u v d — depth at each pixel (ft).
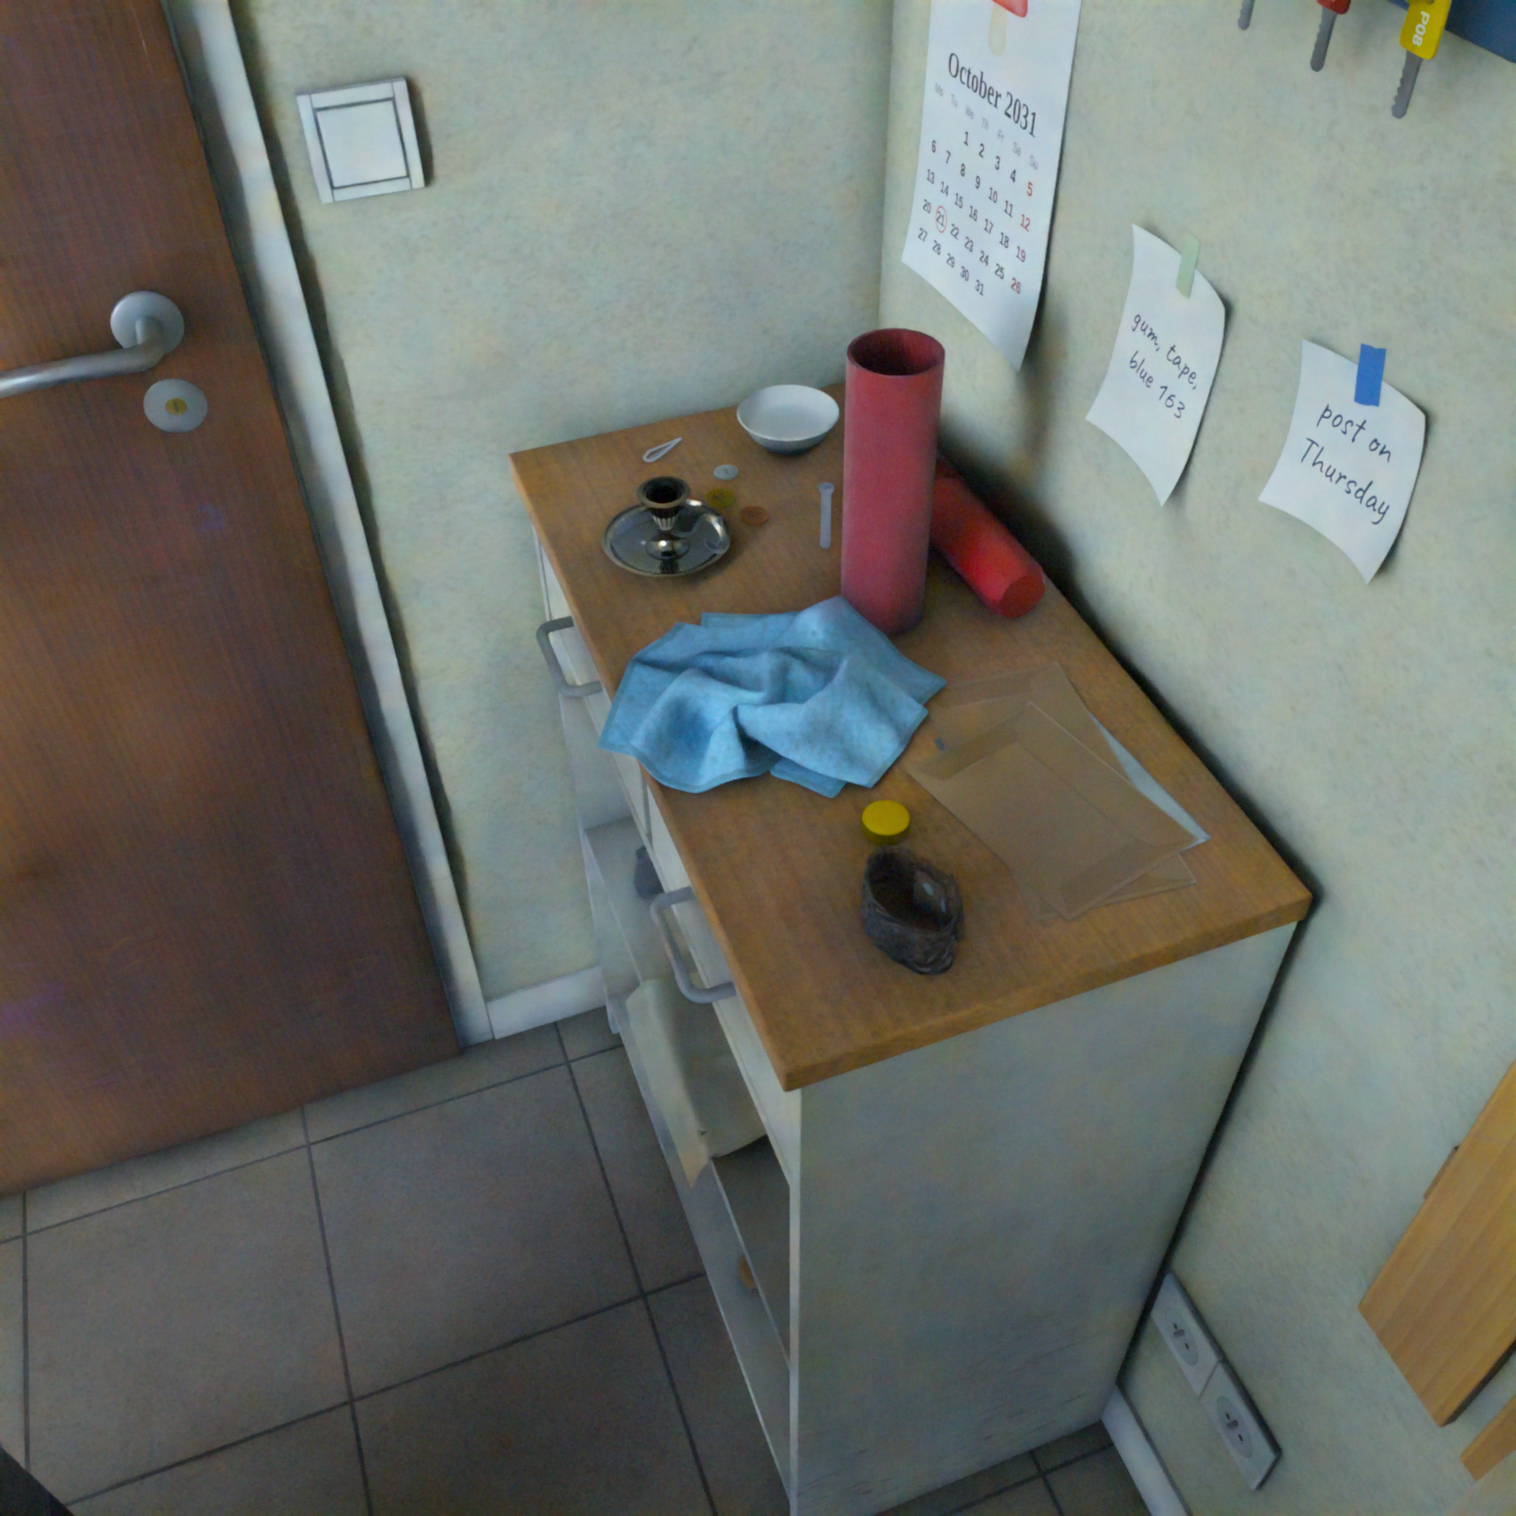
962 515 3.683
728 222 4.106
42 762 4.387
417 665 4.763
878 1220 3.320
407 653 4.716
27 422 3.687
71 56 3.187
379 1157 5.805
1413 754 2.670
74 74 3.212
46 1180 5.690
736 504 4.000
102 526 3.948
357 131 3.557
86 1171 5.740
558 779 5.347
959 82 3.611
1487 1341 2.822
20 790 4.426
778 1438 4.767
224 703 4.479
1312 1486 3.794
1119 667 3.503
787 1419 4.810
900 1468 4.604
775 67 3.856
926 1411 4.326
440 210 3.793
